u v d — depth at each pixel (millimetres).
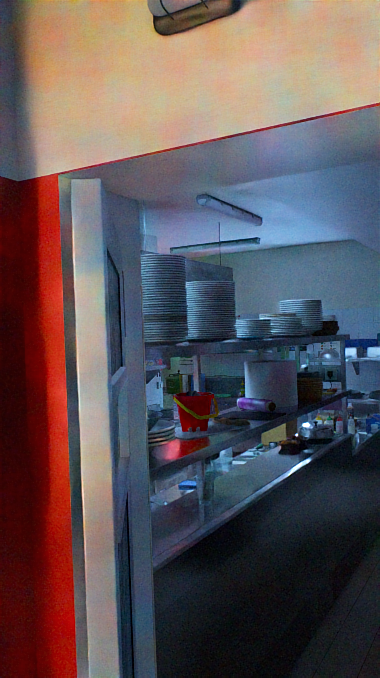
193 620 2100
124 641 1178
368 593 3867
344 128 1204
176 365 9137
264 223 6383
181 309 2087
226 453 3822
